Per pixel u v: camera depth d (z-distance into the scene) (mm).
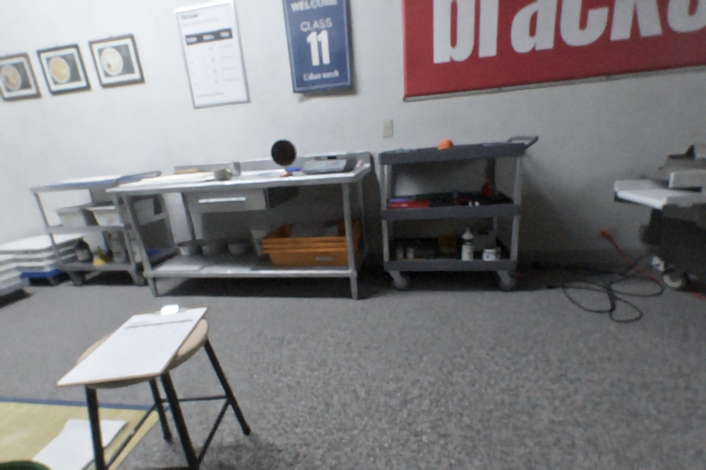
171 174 2633
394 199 2265
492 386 1220
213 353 971
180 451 1058
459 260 1892
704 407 1059
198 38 2276
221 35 2242
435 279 2180
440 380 1272
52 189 2323
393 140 2243
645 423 1020
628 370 1243
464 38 1982
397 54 2084
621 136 1993
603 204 2122
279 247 2038
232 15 2191
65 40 2463
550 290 1904
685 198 1275
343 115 2255
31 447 1116
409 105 2160
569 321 1586
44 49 2493
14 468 592
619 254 2191
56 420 1227
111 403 1288
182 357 775
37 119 2710
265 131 2388
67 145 2731
